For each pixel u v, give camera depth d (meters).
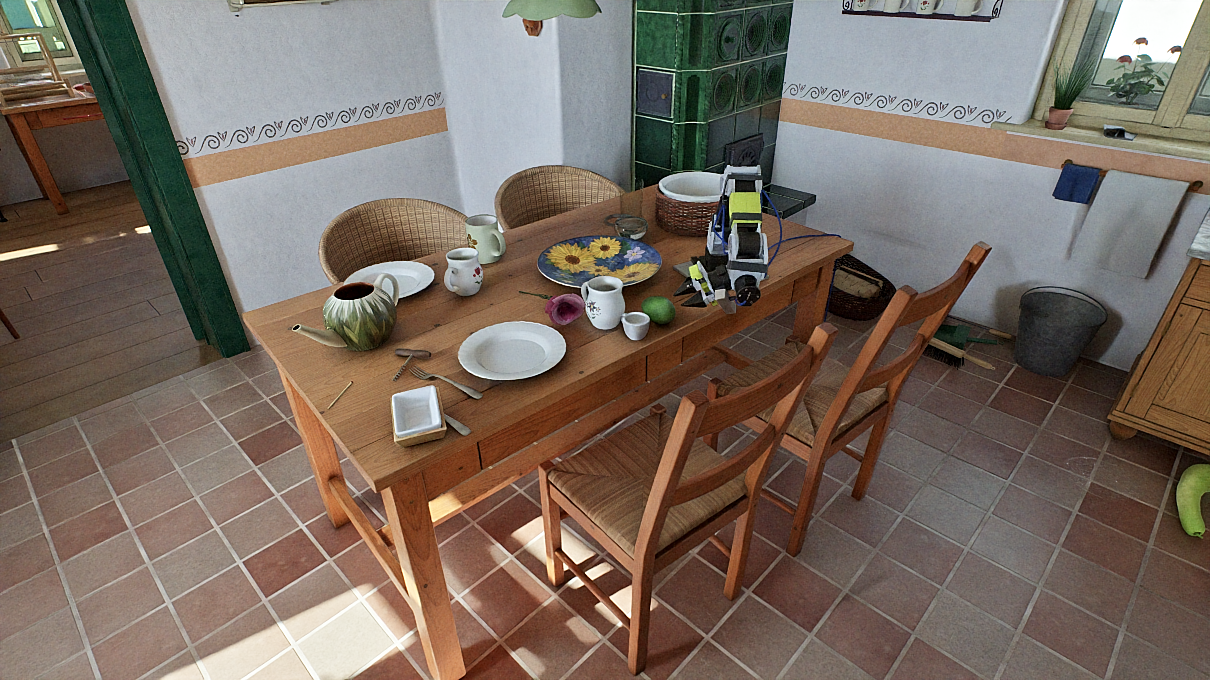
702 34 2.755
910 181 3.054
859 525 2.042
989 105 2.708
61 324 3.245
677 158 3.029
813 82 3.198
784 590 1.844
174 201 2.566
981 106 2.730
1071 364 2.675
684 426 1.086
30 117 4.309
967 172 2.867
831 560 1.930
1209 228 2.102
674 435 1.120
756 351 2.915
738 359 2.507
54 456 2.393
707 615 1.781
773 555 1.950
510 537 2.027
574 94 2.787
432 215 2.372
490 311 1.695
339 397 1.383
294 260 3.022
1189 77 2.326
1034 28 2.503
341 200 3.081
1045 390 2.626
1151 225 2.426
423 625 1.482
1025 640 1.700
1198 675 1.612
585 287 1.637
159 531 2.075
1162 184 2.358
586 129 2.912
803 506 1.829
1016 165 2.724
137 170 2.659
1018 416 2.489
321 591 1.870
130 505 2.175
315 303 1.751
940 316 1.689
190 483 2.259
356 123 2.999
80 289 3.579
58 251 4.041
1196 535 1.965
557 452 2.085
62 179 4.990
